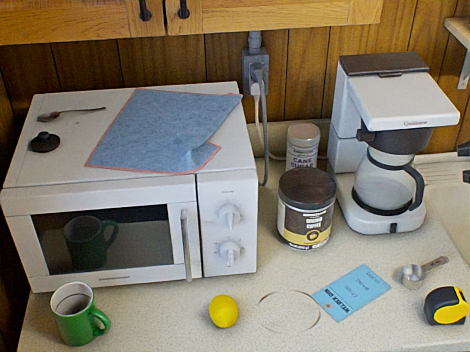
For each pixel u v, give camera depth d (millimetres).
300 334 1047
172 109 1166
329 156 1380
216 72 1342
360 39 1330
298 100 1418
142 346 1030
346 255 1203
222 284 1144
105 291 1133
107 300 1115
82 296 1050
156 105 1180
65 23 914
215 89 1235
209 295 1122
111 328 1062
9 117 1316
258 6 932
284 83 1382
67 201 975
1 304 1169
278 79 1373
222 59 1322
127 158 1035
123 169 1009
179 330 1057
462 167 1558
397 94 1122
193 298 1116
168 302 1109
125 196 982
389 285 1134
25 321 1077
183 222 977
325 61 1357
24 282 1333
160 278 1127
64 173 1005
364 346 1025
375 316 1077
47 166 1022
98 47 1269
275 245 1229
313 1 937
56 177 996
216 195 1004
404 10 1296
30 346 1033
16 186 981
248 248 1100
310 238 1189
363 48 1346
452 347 1041
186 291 1130
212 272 1133
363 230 1239
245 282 1147
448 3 1297
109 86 1334
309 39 1315
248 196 1014
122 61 1297
